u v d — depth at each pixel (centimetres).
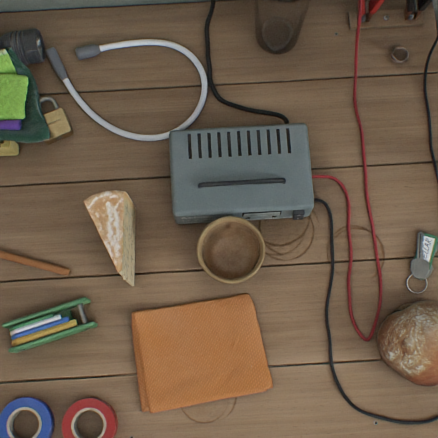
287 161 86.2
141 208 90.9
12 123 89.0
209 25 96.5
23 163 92.2
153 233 90.2
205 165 86.1
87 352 86.9
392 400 85.6
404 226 90.3
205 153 86.4
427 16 96.7
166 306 88.1
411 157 92.3
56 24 96.5
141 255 89.5
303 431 84.8
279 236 90.0
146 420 85.2
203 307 87.6
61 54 95.6
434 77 94.7
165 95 94.2
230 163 86.1
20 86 90.4
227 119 93.5
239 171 85.9
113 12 96.9
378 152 92.5
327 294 88.1
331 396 85.7
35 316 85.2
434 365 81.2
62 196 91.2
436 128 93.2
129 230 84.9
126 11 96.9
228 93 94.3
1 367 86.6
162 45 95.4
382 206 90.9
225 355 86.3
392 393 85.8
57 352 86.9
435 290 88.5
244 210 85.0
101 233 79.4
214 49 95.7
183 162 86.2
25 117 92.0
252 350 86.3
